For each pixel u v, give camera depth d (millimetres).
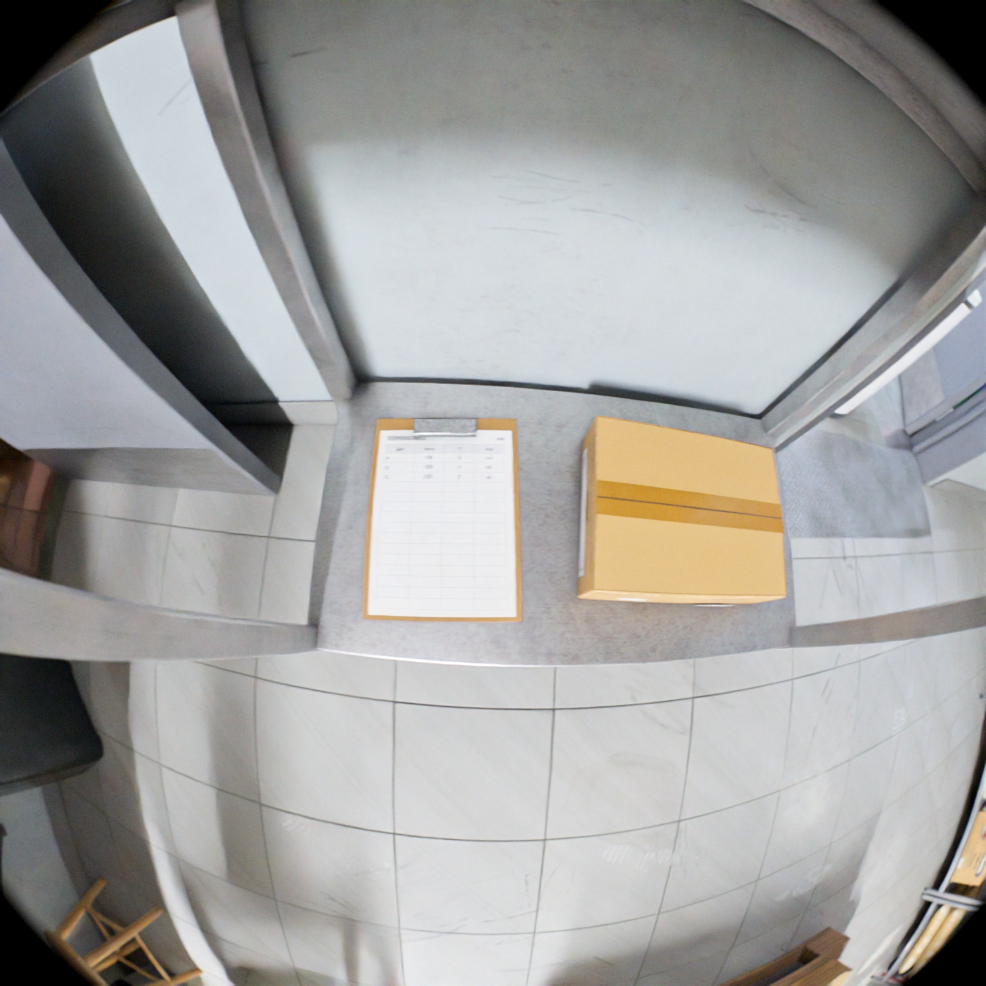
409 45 173
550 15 142
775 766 665
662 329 542
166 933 341
